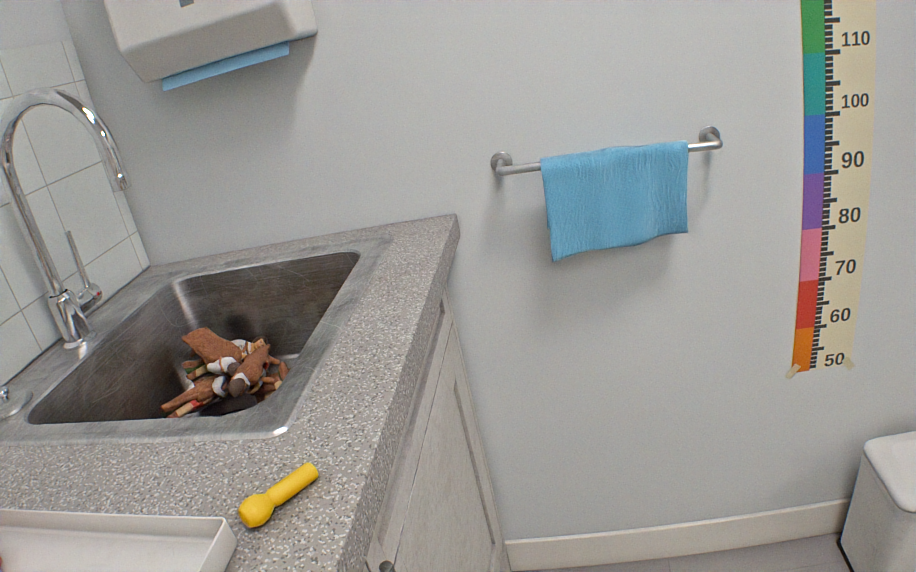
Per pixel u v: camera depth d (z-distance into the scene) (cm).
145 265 106.6
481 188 97.4
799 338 104.2
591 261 101.5
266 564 37.4
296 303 96.5
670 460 120.2
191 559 38.3
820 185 90.8
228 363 88.4
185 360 97.0
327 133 95.1
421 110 92.2
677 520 128.4
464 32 86.0
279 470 46.5
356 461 46.1
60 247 84.9
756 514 125.2
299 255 93.7
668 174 86.5
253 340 98.2
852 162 88.3
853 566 113.3
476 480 112.6
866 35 78.8
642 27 83.1
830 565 118.8
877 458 103.2
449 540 86.0
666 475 122.2
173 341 94.7
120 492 46.6
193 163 99.2
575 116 90.5
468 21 85.2
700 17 81.3
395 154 95.9
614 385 112.6
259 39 79.1
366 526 42.8
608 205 89.1
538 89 89.1
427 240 88.9
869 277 97.4
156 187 101.9
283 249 99.1
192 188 101.5
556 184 88.0
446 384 94.2
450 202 99.0
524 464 123.7
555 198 88.9
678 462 120.3
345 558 38.1
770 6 79.2
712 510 126.2
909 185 88.8
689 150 84.7
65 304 75.4
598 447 120.0
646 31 83.3
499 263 103.2
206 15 75.0
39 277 80.0
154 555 39.0
